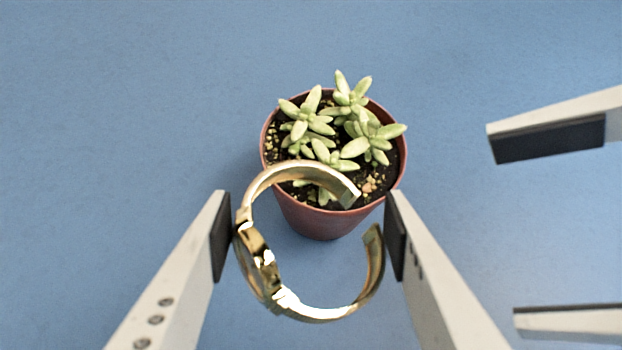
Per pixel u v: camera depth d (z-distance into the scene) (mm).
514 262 341
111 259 319
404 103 406
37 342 290
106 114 376
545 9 482
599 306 115
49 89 383
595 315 114
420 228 148
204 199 346
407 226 149
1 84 382
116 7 435
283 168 179
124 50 410
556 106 140
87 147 360
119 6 436
